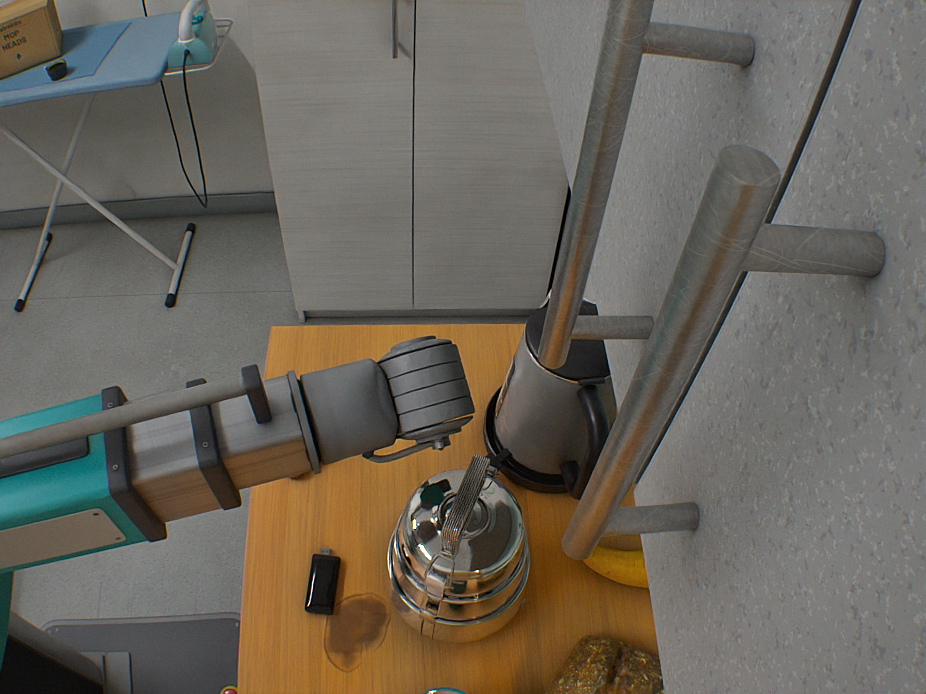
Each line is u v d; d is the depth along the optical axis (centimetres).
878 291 13.0
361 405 52.8
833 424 14.8
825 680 14.0
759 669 17.5
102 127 212.1
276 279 230.8
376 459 55.6
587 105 37.4
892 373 12.5
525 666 76.7
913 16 10.6
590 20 35.6
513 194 181.4
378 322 222.4
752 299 19.1
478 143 167.6
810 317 15.9
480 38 144.2
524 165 173.8
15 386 197.5
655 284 27.5
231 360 210.1
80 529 46.8
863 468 13.5
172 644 131.8
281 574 81.6
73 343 209.6
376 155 168.5
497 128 164.2
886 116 12.1
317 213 182.1
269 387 53.1
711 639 21.1
